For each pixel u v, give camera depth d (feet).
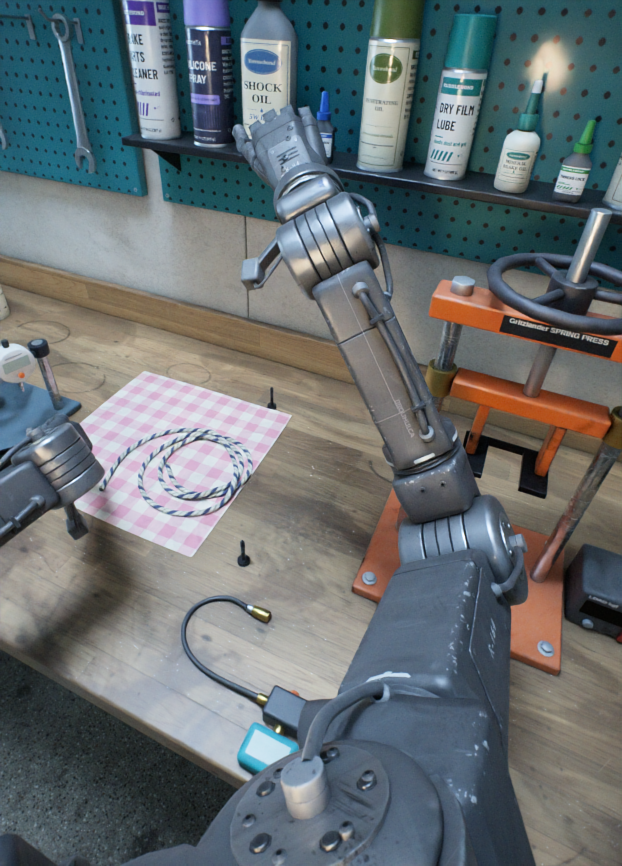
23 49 2.919
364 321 1.288
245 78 2.206
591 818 1.563
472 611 0.980
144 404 3.072
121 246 3.575
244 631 1.982
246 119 2.308
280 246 1.274
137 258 3.577
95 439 2.806
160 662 1.870
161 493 2.519
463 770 0.576
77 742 4.164
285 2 2.244
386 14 1.870
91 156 2.956
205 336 3.646
